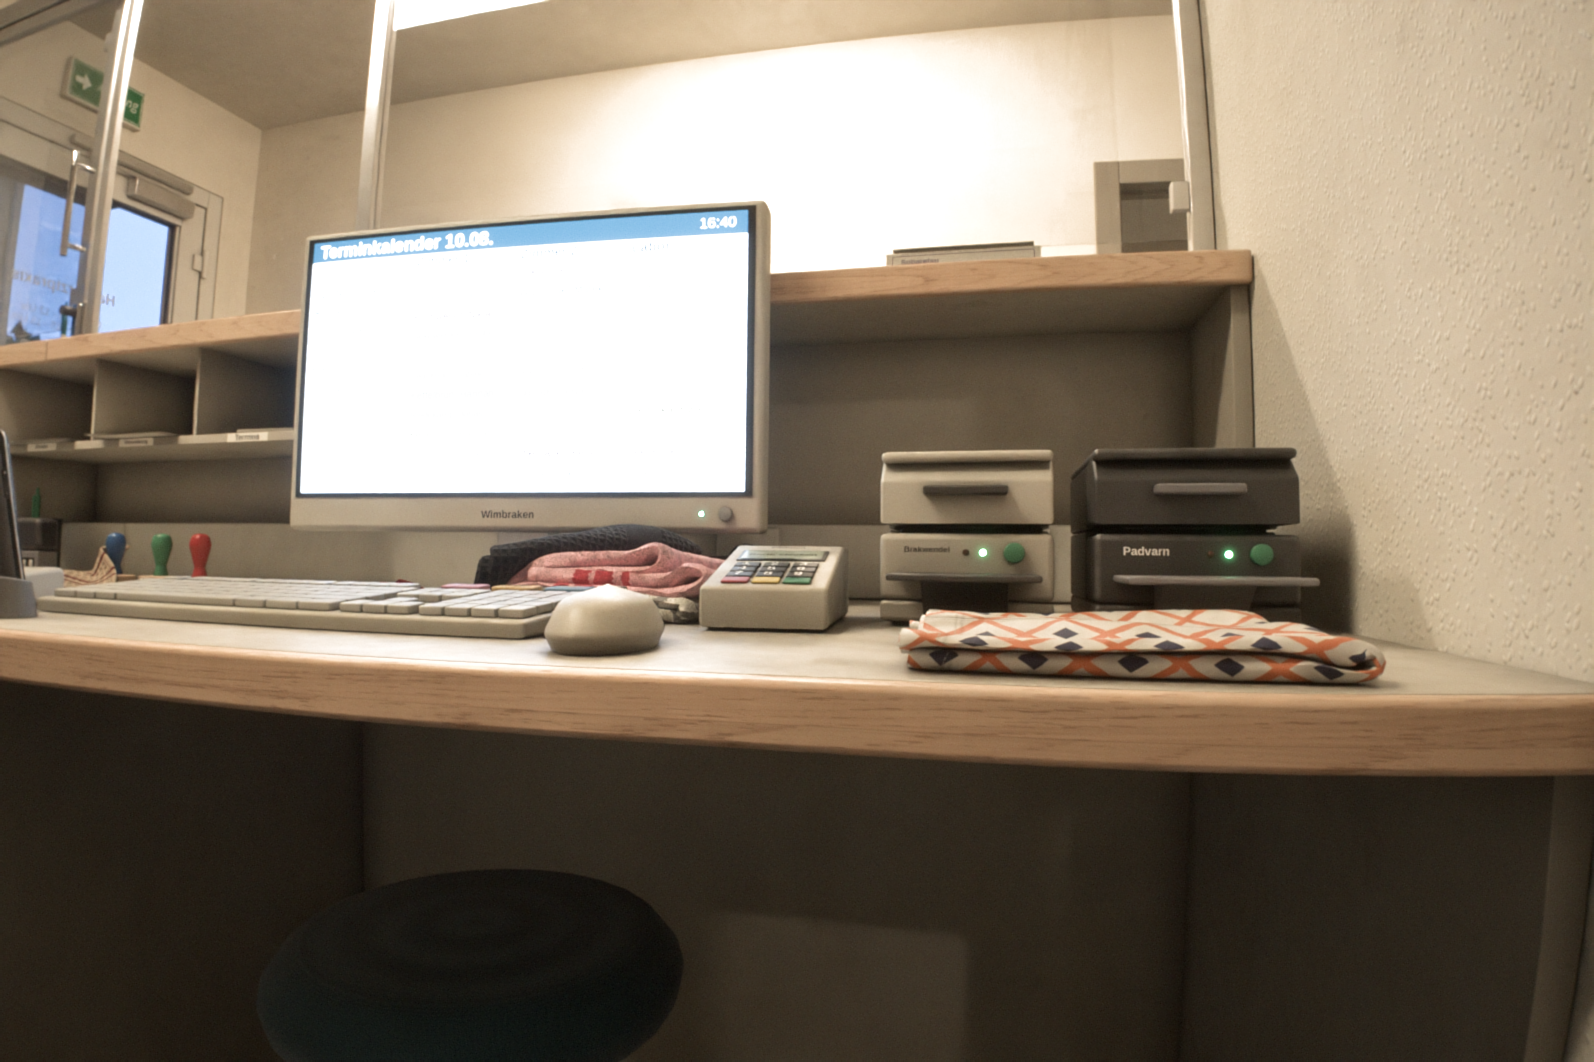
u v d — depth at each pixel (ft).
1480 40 1.325
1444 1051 1.298
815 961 3.648
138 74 9.462
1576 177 1.105
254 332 3.607
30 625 1.686
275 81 10.205
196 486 4.487
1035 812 3.479
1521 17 1.189
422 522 3.080
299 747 3.764
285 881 3.642
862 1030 3.590
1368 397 1.903
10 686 2.498
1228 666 1.172
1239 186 2.885
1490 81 1.311
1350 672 1.120
